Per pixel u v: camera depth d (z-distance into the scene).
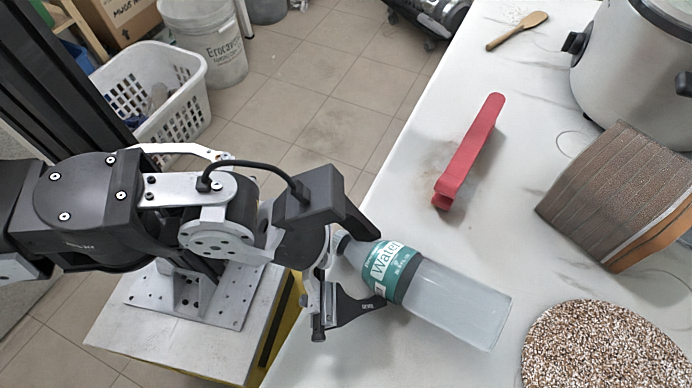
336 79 1.751
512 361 0.383
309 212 0.264
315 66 1.807
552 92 0.605
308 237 0.321
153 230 0.286
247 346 0.649
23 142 0.969
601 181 0.377
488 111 0.501
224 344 0.651
